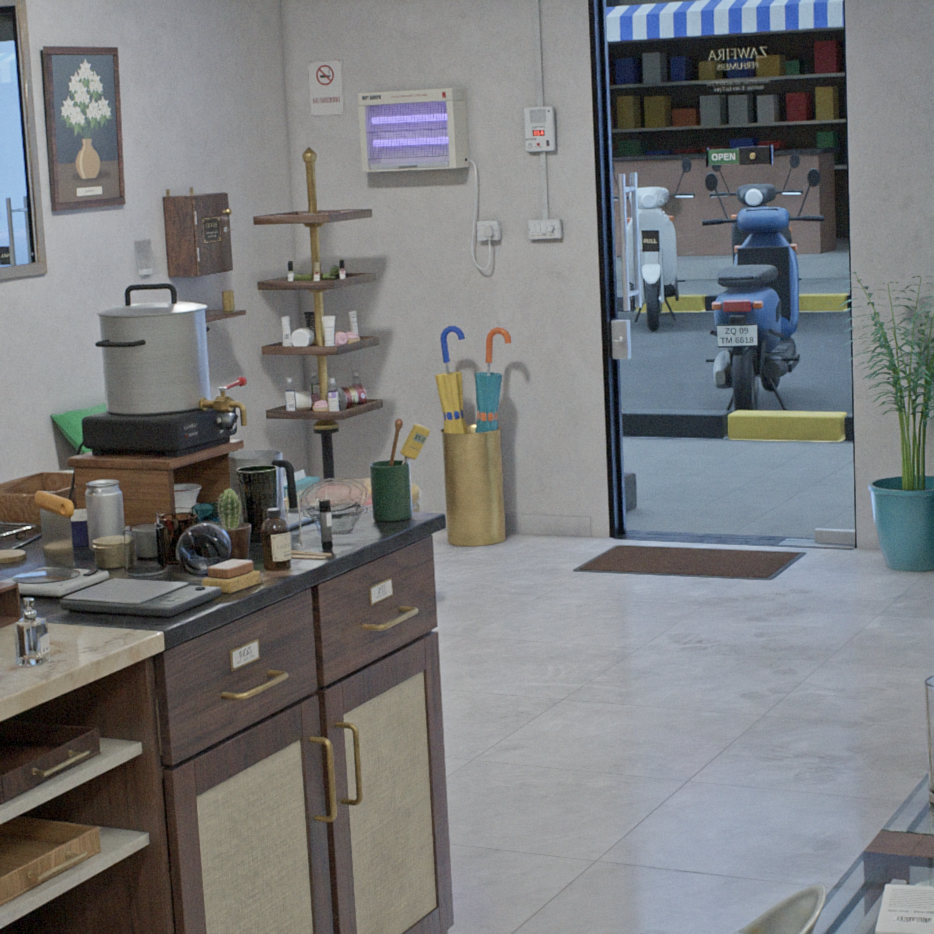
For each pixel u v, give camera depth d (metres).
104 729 3.242
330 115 8.557
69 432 7.269
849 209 7.685
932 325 7.456
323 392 8.239
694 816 4.997
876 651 6.405
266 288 8.093
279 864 3.528
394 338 8.602
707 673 6.256
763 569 7.590
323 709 3.645
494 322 8.391
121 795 3.249
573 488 8.362
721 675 6.226
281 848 3.532
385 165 8.351
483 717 5.916
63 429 7.277
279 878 3.529
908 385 7.371
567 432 8.332
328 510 3.707
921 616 6.807
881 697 5.909
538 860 4.755
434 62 8.314
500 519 8.325
